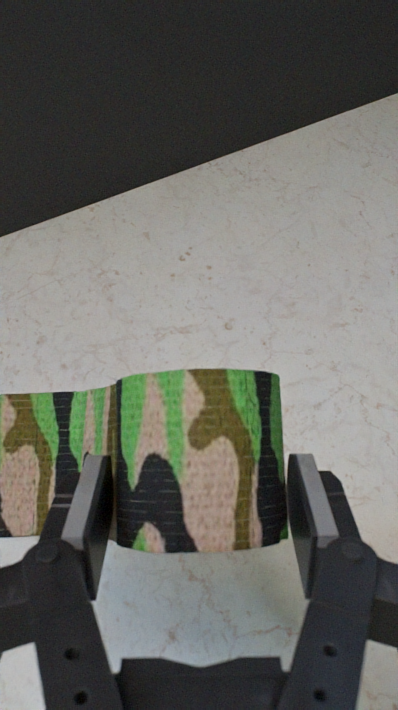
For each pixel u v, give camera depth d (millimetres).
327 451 338
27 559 127
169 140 452
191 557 304
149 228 445
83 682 96
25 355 377
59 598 118
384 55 503
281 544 307
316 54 463
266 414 160
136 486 155
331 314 397
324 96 503
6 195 414
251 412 156
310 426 348
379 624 127
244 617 287
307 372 370
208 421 151
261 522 152
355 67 496
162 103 423
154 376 156
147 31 375
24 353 378
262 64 443
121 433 164
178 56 400
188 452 150
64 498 154
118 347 381
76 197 447
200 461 149
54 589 120
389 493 324
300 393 361
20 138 386
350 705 92
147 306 401
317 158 495
